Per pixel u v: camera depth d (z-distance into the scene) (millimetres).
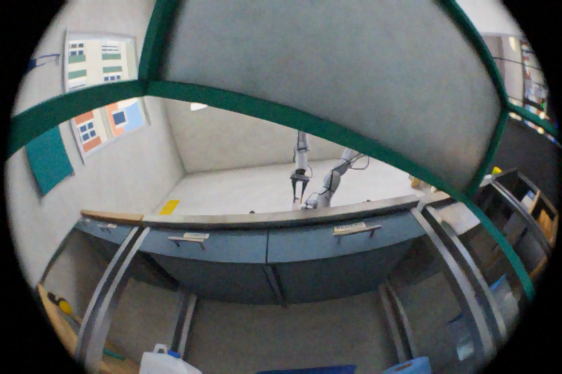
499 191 362
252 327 586
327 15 164
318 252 388
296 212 490
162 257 431
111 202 906
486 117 211
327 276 465
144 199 1351
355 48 191
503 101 154
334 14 162
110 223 503
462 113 223
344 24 171
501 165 649
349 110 246
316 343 490
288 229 471
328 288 531
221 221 480
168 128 1826
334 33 181
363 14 156
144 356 148
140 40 973
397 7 135
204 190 1782
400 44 176
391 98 230
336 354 421
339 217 468
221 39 183
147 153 1441
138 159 1299
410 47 175
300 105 244
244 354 451
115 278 273
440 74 189
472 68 155
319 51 198
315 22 172
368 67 206
